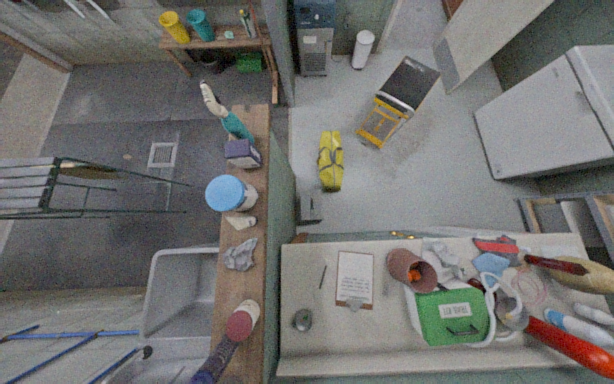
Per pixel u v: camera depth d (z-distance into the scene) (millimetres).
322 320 776
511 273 817
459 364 670
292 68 1982
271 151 828
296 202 1813
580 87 1215
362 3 1736
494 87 2151
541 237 856
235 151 490
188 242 1717
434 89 2151
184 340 773
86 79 2221
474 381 618
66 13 1723
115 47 2078
